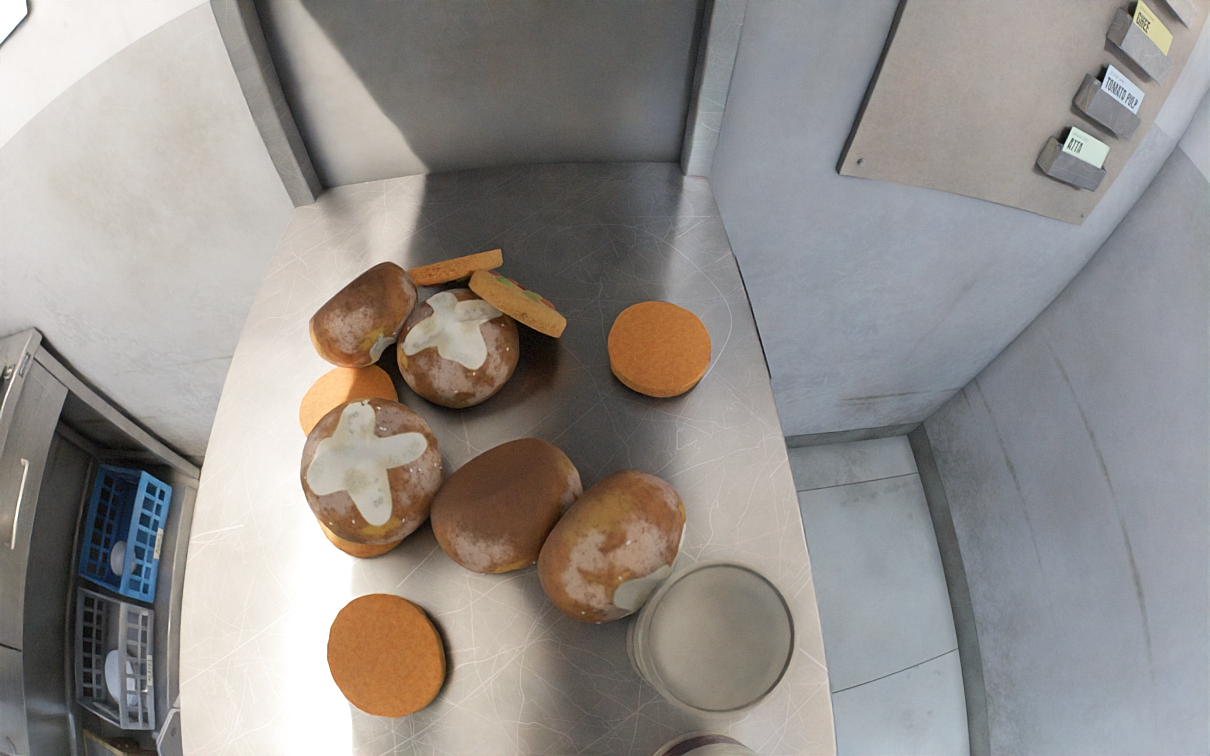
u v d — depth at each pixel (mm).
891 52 387
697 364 360
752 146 519
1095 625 620
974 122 451
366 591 278
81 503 900
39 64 168
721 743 213
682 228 464
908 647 1107
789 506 327
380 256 428
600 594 219
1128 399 612
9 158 226
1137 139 402
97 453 1001
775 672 191
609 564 217
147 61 268
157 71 285
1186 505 436
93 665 686
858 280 748
